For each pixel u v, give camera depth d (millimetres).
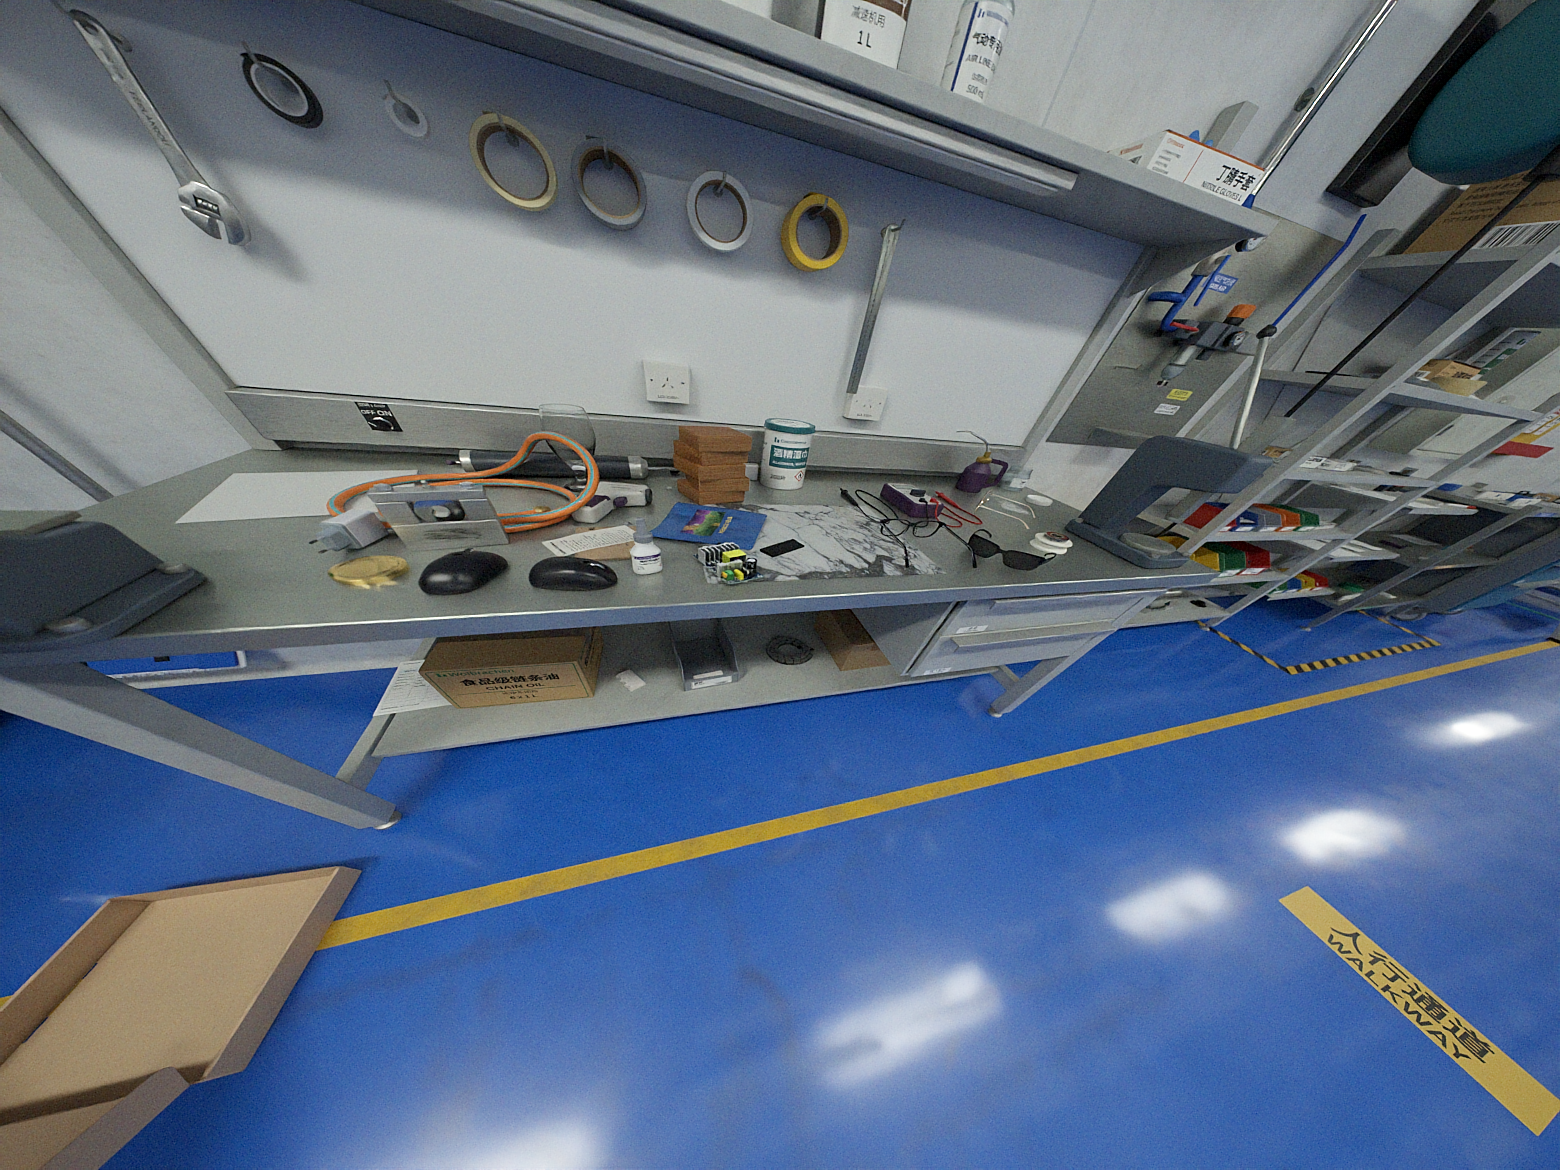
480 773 1019
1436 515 2434
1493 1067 786
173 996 653
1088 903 944
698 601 516
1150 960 865
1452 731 1666
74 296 580
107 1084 578
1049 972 825
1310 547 1841
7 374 622
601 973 741
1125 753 1344
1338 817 1236
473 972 721
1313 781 1344
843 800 1081
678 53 434
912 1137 630
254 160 520
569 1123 601
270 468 685
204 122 492
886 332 865
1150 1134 662
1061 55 631
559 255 654
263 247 576
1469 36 714
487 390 772
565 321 721
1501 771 1500
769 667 1217
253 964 694
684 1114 621
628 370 803
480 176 574
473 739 903
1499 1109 739
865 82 472
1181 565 822
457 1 395
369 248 600
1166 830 1126
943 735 1310
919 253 770
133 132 485
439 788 977
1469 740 1630
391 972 708
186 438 734
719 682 1118
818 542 708
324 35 468
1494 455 2017
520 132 530
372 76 495
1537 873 1159
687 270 707
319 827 878
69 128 474
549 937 774
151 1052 605
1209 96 711
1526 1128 723
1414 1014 842
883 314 837
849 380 894
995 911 905
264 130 505
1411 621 2567
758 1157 597
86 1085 575
